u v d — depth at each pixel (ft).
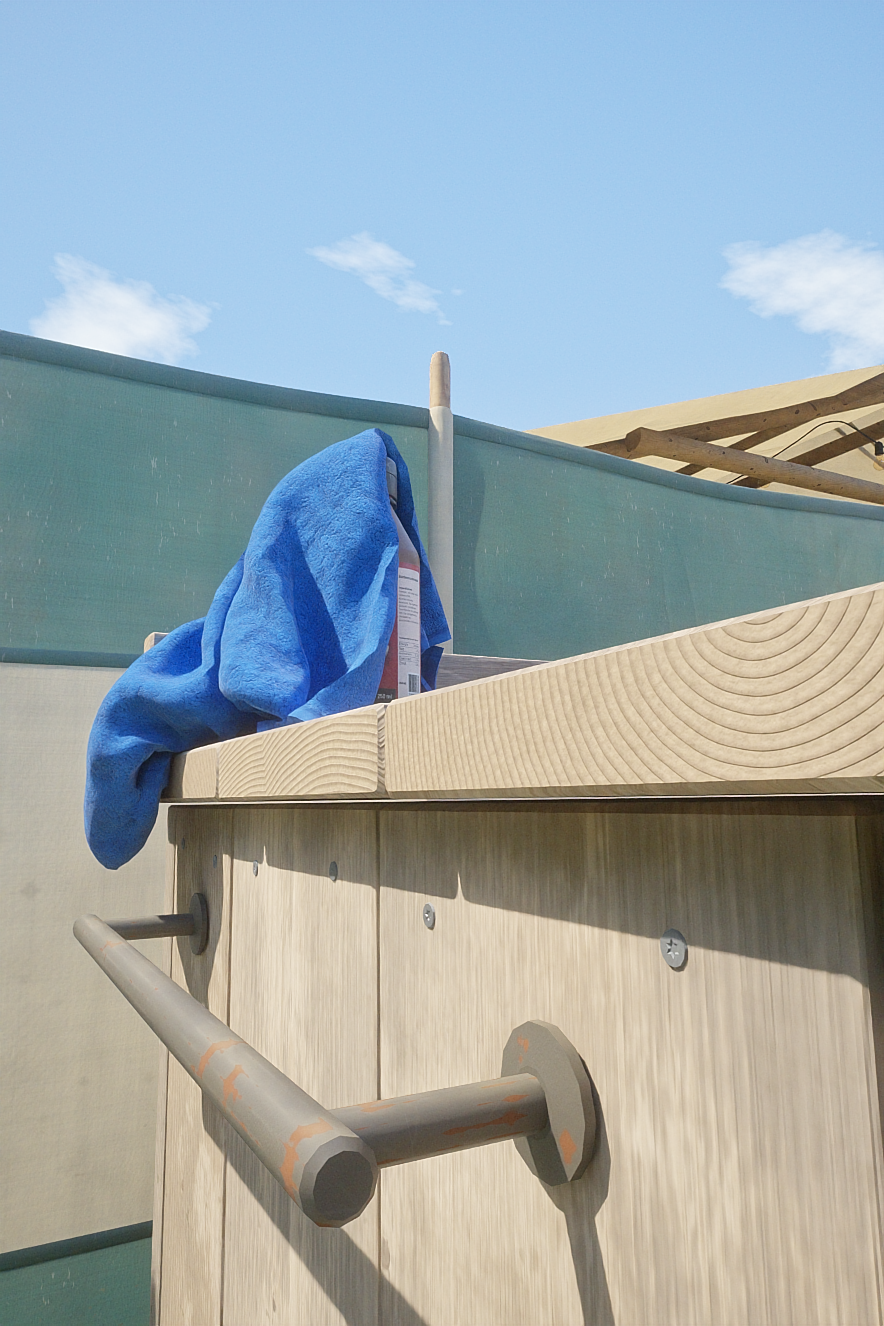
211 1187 1.545
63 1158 2.561
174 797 1.697
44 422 2.848
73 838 2.674
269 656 1.611
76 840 2.678
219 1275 1.476
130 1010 2.692
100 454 2.913
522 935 0.745
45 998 2.582
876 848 0.477
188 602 2.981
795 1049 0.497
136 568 2.905
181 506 3.018
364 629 1.680
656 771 0.512
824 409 13.168
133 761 1.631
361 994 1.035
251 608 1.708
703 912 0.565
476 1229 0.780
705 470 17.343
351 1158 0.542
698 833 0.573
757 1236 0.513
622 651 0.546
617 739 0.545
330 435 3.428
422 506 3.607
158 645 1.797
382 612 1.632
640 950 0.615
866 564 4.777
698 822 0.574
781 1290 0.496
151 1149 2.677
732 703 0.464
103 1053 2.643
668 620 3.963
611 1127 0.631
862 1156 0.457
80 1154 2.583
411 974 0.921
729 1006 0.542
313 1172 0.532
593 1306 0.636
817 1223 0.478
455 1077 0.829
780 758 0.435
